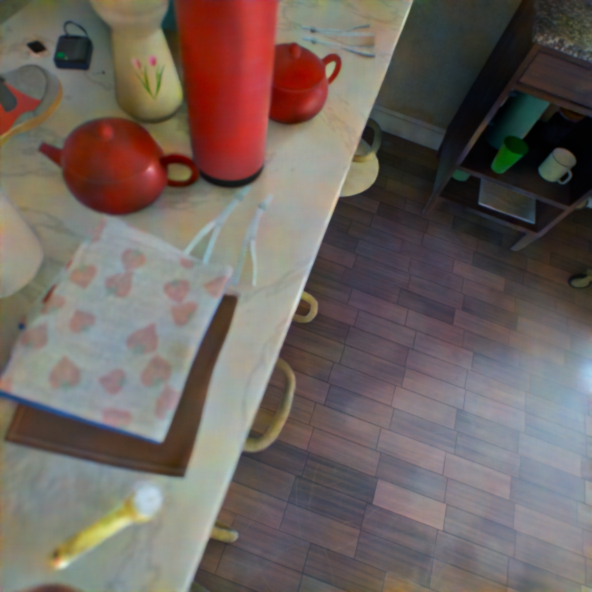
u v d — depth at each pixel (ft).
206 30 0.896
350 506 3.545
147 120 1.426
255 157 1.296
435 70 4.928
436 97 5.212
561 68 3.235
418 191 5.404
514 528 3.652
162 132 1.455
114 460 0.948
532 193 4.320
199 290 1.115
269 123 1.554
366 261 4.763
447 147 4.977
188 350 1.006
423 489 3.696
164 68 1.321
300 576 3.255
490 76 4.141
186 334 1.028
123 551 0.880
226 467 0.987
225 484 0.971
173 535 0.907
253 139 1.216
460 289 4.776
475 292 4.788
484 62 4.664
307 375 4.035
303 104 1.437
